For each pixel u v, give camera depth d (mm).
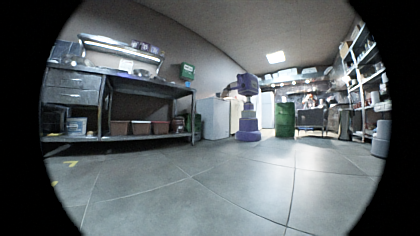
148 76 1047
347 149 752
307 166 633
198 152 1170
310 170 564
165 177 574
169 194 419
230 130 2302
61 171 243
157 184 484
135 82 1062
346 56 1166
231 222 277
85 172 356
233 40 2593
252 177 609
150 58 1414
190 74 2083
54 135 336
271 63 3613
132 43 1102
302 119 2128
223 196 436
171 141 1674
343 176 358
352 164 433
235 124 2435
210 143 1669
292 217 245
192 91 1495
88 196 220
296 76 3416
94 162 507
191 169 730
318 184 386
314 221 190
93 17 657
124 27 1089
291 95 4281
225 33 2326
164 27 1655
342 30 1107
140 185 438
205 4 1451
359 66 892
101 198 249
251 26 1984
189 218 290
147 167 665
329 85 2981
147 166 681
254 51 3021
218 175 655
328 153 793
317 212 221
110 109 1079
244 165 813
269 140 1857
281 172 625
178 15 1677
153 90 1469
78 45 622
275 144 1505
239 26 2036
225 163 867
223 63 3194
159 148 1205
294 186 436
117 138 760
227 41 2655
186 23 1945
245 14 1652
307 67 3286
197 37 2351
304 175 520
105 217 178
